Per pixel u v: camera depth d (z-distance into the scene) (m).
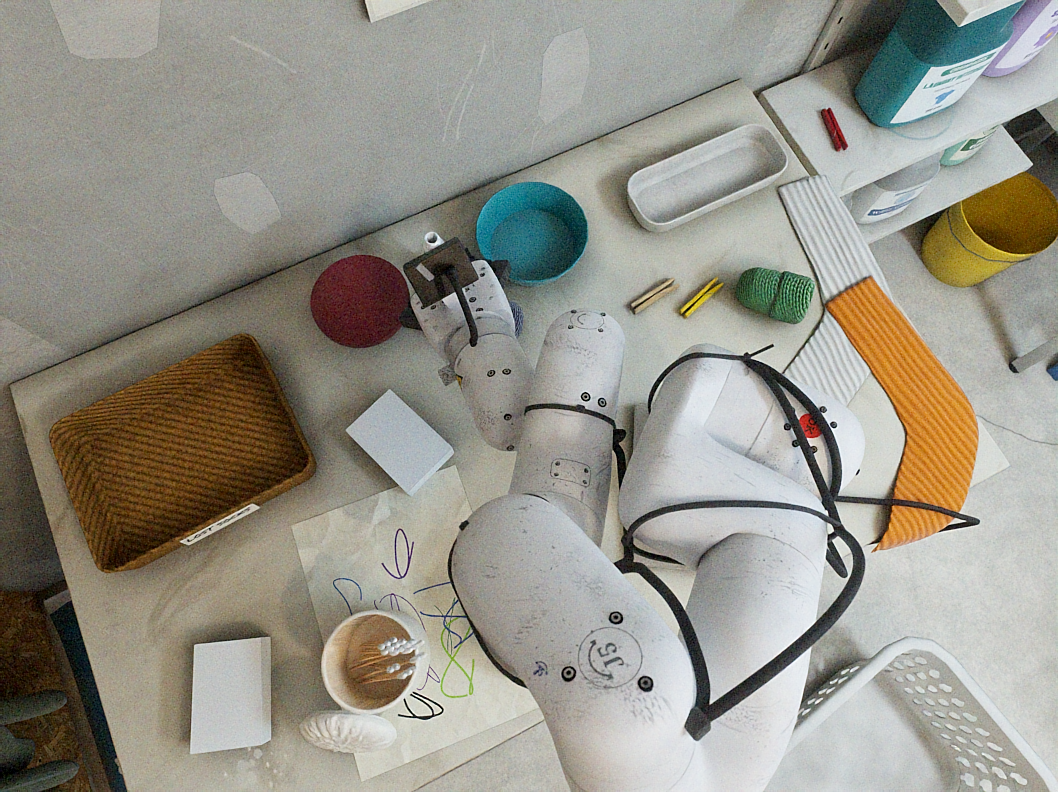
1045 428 1.851
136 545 0.852
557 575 0.422
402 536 0.863
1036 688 1.663
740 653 0.443
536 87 0.877
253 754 0.792
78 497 0.826
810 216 0.997
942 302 1.953
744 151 1.029
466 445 0.899
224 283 0.940
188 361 0.871
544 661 0.386
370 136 0.818
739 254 0.984
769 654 0.440
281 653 0.823
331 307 0.906
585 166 1.022
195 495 0.870
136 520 0.860
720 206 0.997
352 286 0.915
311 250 0.964
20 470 1.133
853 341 0.940
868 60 1.134
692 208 1.000
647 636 0.384
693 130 1.043
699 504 0.499
